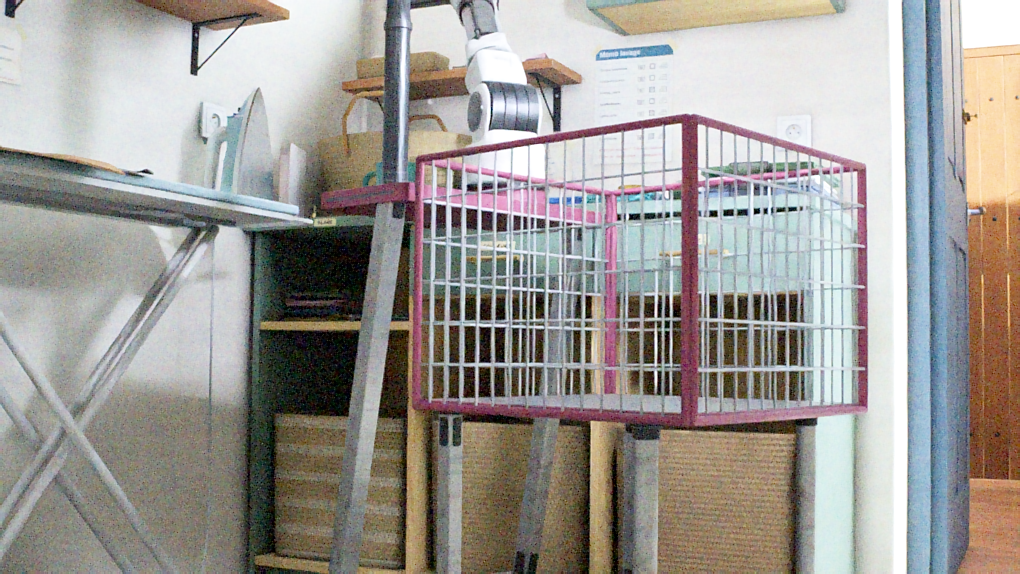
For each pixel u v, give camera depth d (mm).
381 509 2619
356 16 3244
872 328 2628
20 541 2156
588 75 2978
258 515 2754
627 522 2094
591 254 2382
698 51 2851
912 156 2831
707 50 2841
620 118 2931
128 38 2438
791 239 2202
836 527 2397
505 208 2010
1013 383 5218
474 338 2831
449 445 1751
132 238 2445
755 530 2245
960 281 3297
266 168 2492
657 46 2898
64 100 2276
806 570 1828
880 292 2625
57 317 2254
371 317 1884
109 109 2388
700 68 2846
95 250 2348
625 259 2349
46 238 2231
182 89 2592
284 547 2734
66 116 2280
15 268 2161
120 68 2417
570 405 1648
